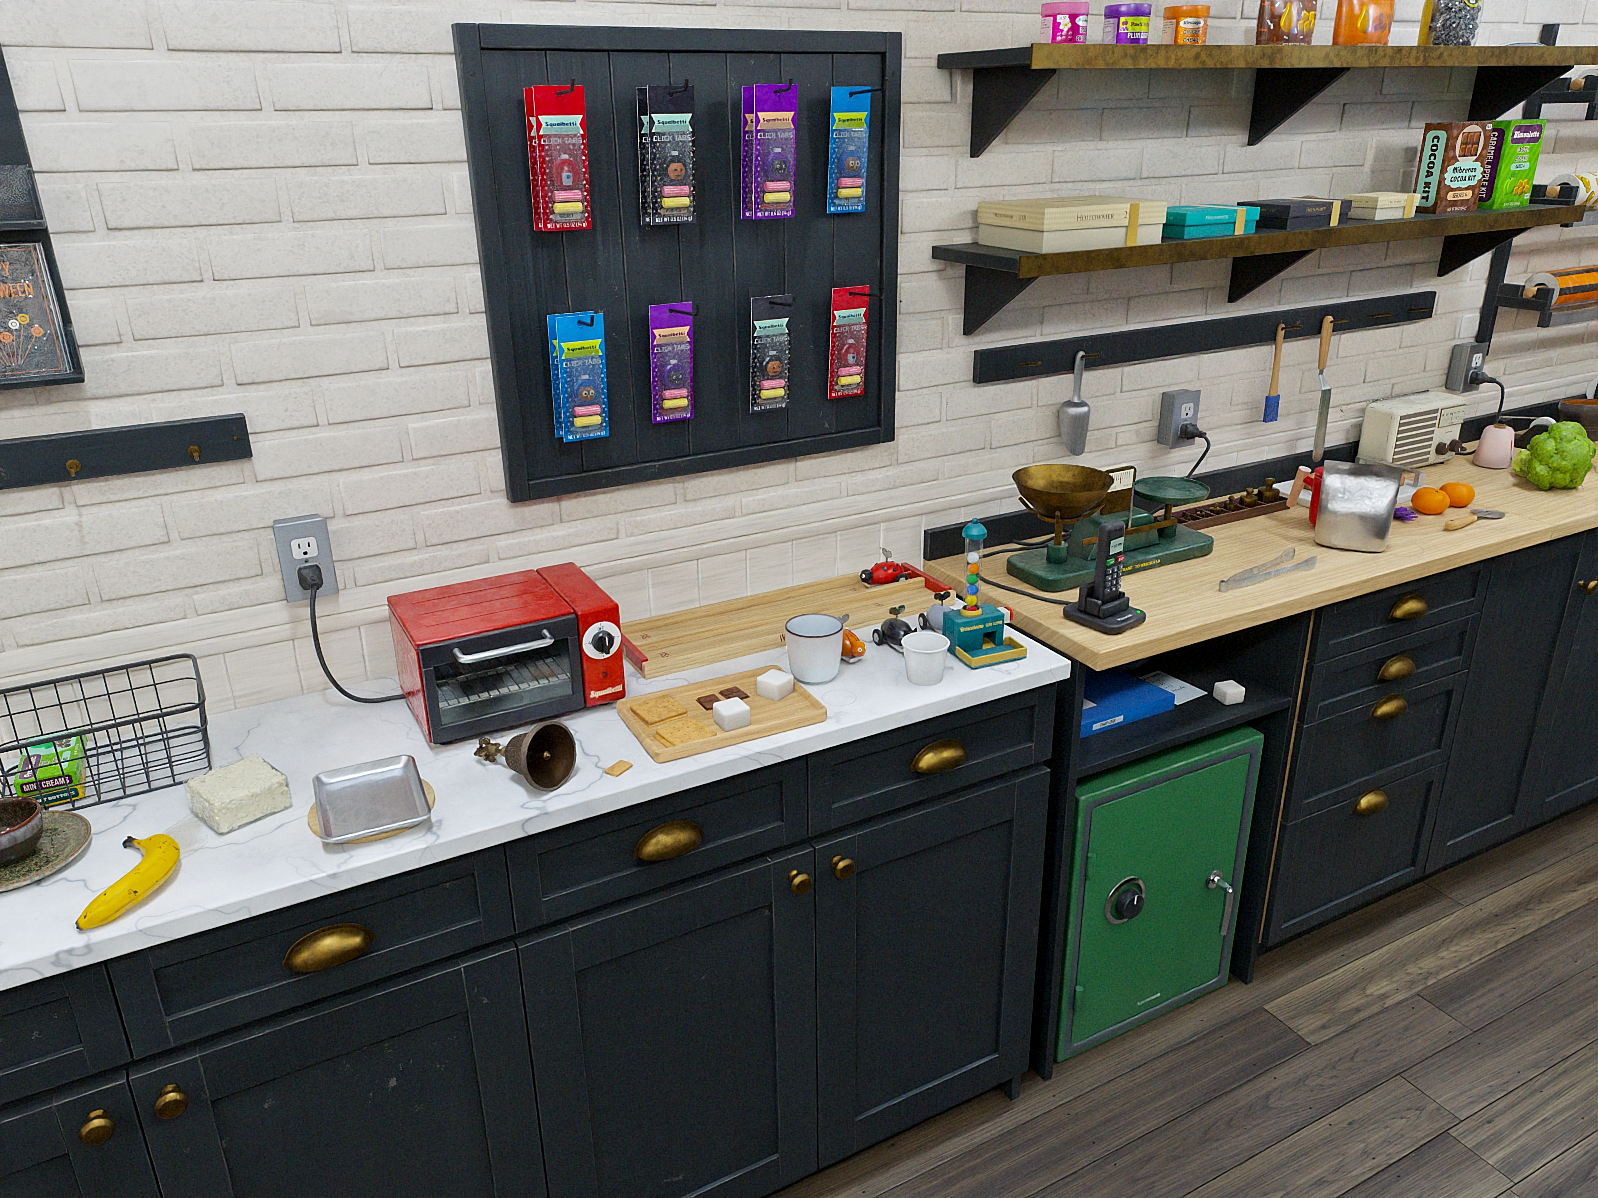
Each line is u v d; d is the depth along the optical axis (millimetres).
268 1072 1424
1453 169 2399
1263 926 2448
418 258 1656
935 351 2135
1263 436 2632
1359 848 2512
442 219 1657
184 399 1576
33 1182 1337
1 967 1217
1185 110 2231
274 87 1507
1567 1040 2345
